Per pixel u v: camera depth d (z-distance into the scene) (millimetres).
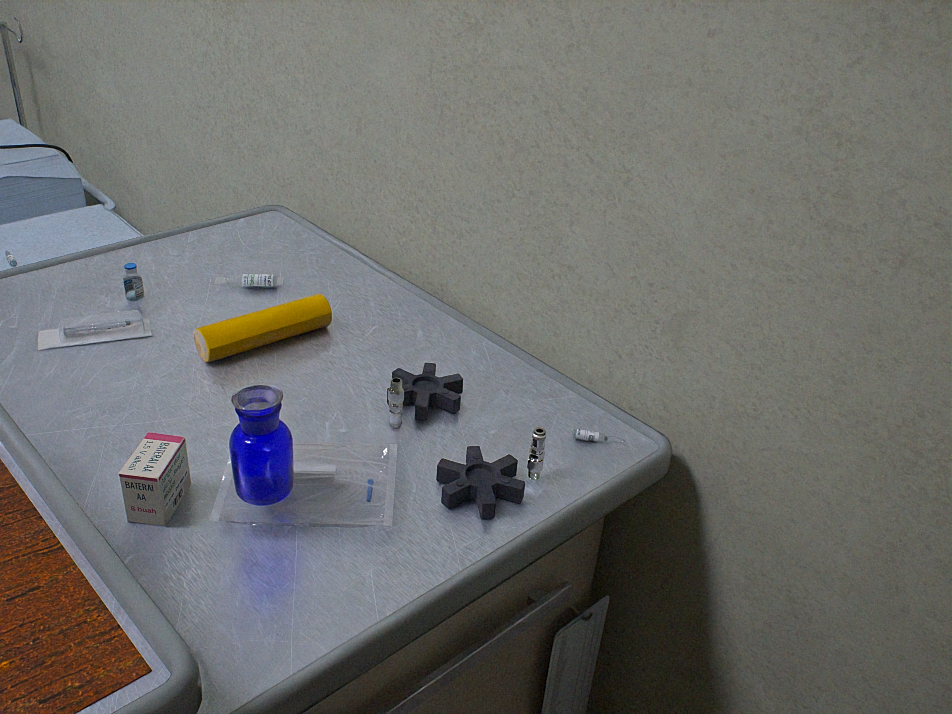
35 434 958
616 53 932
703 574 1082
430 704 1006
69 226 1620
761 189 858
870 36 739
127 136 1956
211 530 854
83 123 2127
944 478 815
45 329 1135
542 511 908
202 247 1360
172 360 1095
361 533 864
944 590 851
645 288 1005
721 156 879
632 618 1208
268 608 779
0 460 646
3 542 579
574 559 1096
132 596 534
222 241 1382
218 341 1077
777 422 931
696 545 1075
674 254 960
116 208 2146
